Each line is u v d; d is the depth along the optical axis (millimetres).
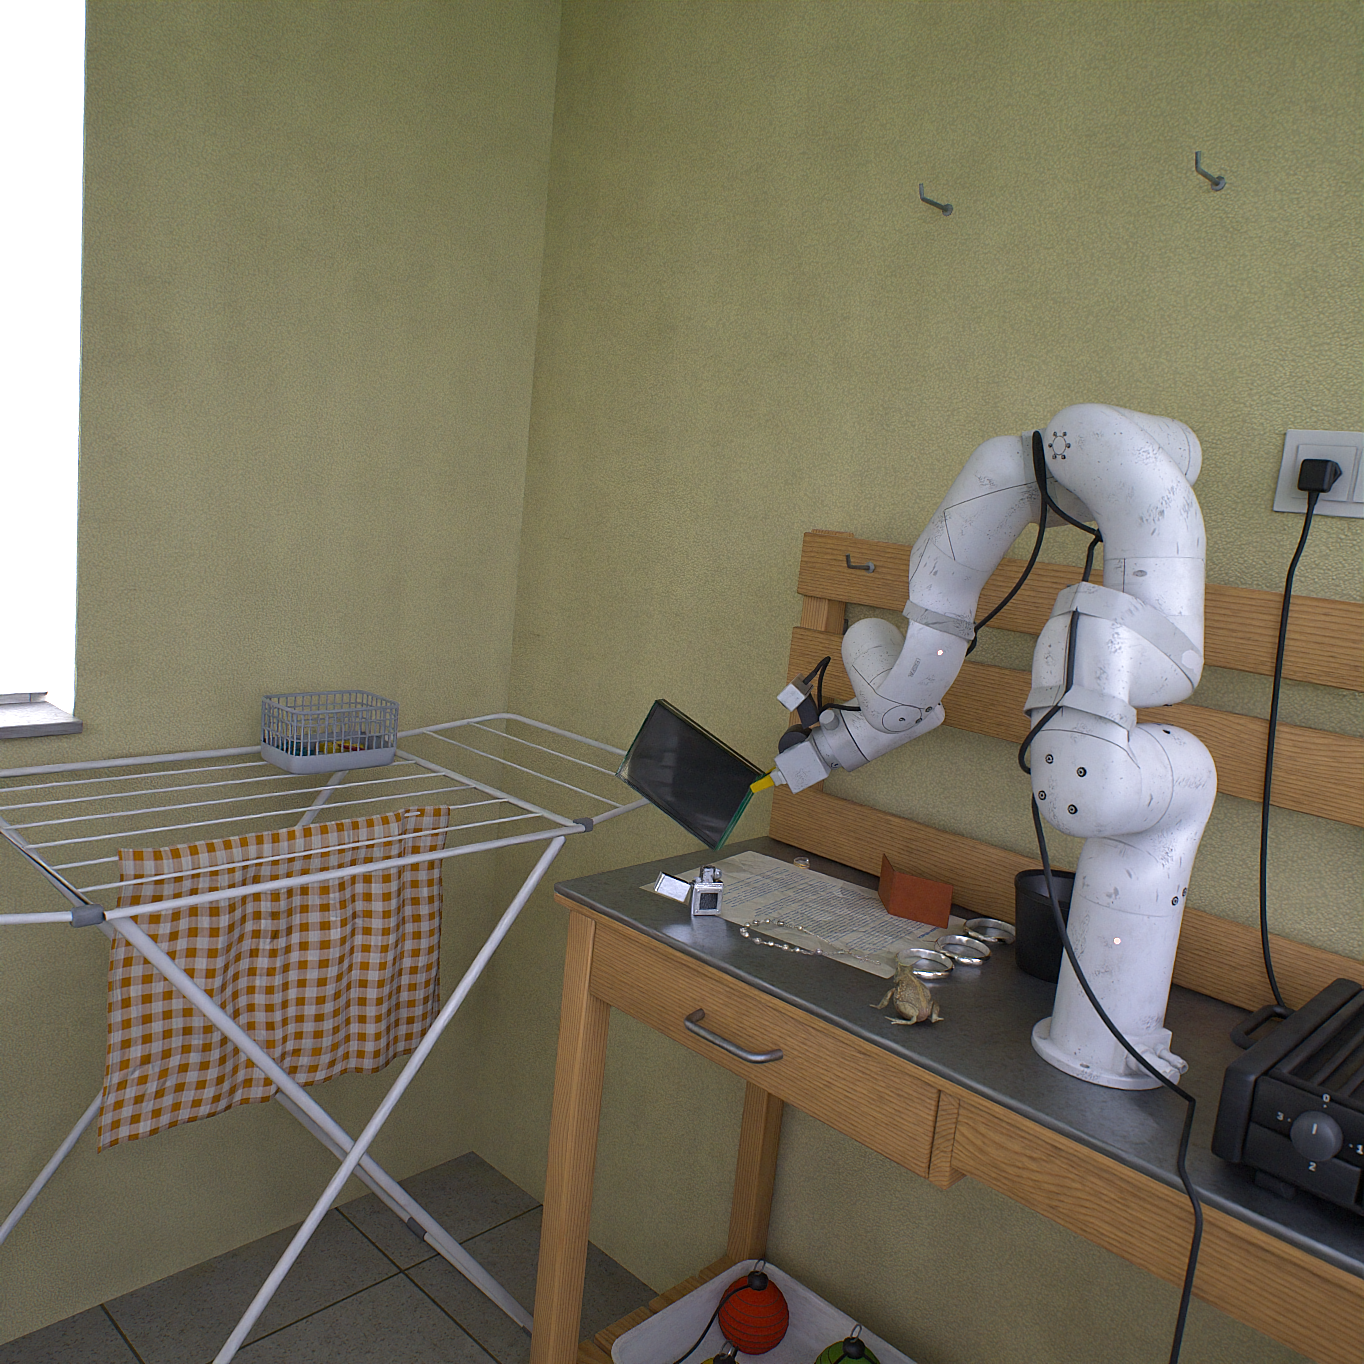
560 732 1971
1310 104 1203
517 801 1637
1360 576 1193
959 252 1488
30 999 1656
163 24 1547
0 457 1601
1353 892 1211
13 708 1637
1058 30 1384
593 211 1952
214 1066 1377
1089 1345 1438
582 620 2021
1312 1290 850
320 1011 1469
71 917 1102
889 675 1224
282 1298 1869
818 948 1274
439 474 1980
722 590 1794
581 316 1985
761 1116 1716
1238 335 1262
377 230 1818
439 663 2051
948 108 1489
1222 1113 897
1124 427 999
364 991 1513
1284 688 1248
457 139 1888
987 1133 1029
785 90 1665
